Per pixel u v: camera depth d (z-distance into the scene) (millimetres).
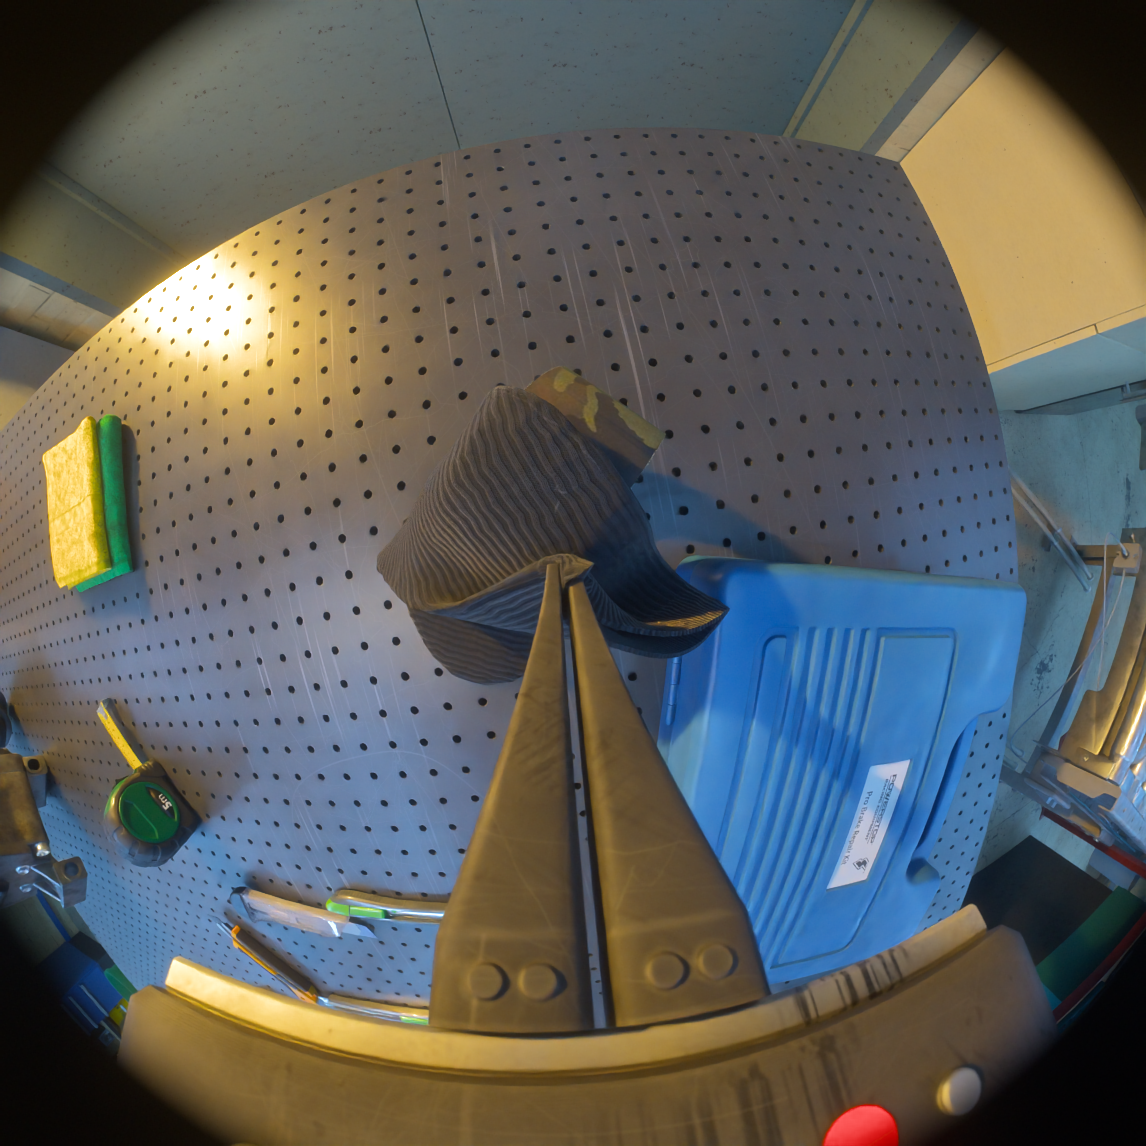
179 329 241
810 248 243
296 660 261
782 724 185
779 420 253
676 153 236
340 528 255
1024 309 424
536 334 248
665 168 238
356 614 261
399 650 261
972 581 184
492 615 158
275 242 238
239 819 274
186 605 258
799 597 179
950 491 257
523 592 144
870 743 185
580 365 250
